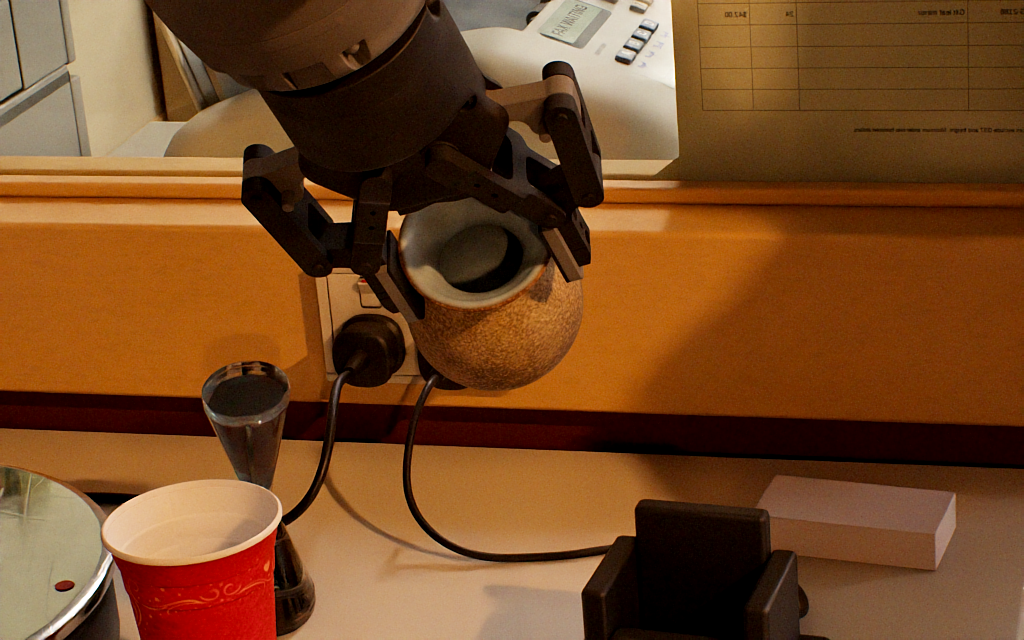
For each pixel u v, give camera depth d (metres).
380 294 0.958
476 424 1.354
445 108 0.847
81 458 1.363
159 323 1.366
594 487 1.274
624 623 1.064
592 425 1.335
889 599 1.133
